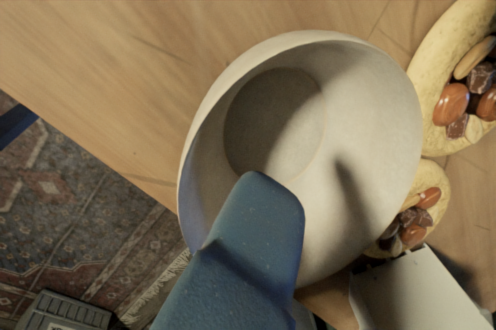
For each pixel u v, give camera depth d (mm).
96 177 965
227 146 121
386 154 100
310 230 130
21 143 842
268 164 132
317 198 132
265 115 117
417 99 72
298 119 121
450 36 105
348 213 120
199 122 63
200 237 96
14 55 89
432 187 153
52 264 1158
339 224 122
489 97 123
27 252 1092
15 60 90
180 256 1302
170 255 1284
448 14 107
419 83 115
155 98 107
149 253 1245
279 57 91
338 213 124
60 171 922
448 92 116
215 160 113
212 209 111
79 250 1144
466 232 221
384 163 102
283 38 63
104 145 113
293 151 131
